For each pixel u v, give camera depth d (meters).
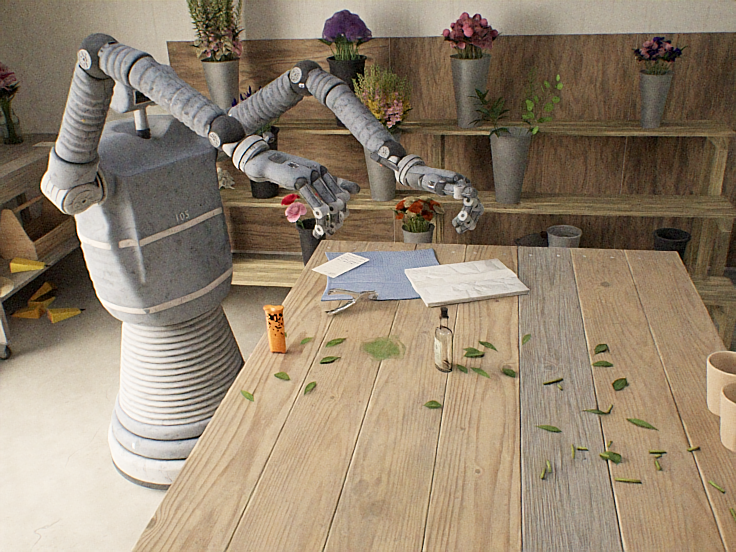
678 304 1.702
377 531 1.089
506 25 3.592
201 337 2.430
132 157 2.170
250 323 3.582
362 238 4.212
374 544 1.066
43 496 2.502
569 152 3.797
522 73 3.670
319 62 3.824
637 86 3.601
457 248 2.054
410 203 3.215
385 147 2.008
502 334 1.607
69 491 2.520
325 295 1.810
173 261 2.292
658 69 3.281
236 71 3.637
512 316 1.680
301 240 3.392
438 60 3.714
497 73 3.691
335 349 1.576
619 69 3.582
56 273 4.224
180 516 1.133
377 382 1.453
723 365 1.327
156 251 2.241
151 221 2.202
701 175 3.582
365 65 3.789
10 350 3.341
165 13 3.861
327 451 1.264
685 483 1.156
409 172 1.954
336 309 1.730
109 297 2.285
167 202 2.236
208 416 2.471
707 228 3.469
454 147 3.891
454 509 1.125
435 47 3.689
